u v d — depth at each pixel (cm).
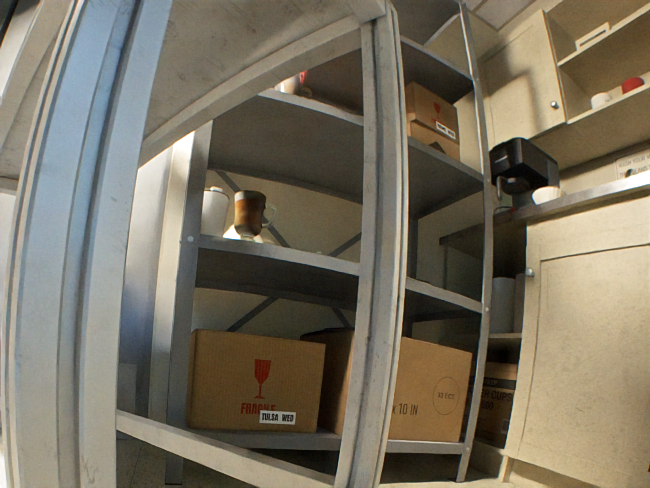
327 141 75.5
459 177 77.0
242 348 74.4
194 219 62.2
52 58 9.1
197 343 72.0
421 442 85.3
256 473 46.2
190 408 75.0
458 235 104.3
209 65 38.6
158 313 101.8
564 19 52.0
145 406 108.9
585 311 62.8
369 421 34.1
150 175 97.9
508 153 77.1
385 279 30.9
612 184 45.8
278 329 111.8
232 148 84.3
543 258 72.7
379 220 30.9
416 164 77.1
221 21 29.3
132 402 114.7
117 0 7.5
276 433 79.1
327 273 82.3
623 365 53.8
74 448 12.8
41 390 10.8
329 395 89.4
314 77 83.1
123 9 8.3
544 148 84.8
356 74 77.9
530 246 76.3
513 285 96.2
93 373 12.0
